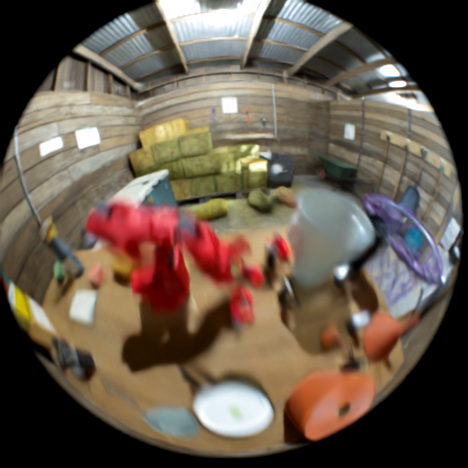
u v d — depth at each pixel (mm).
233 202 2297
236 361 149
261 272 275
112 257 363
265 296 247
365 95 1061
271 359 144
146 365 126
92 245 749
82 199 879
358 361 58
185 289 238
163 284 219
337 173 2110
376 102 644
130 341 161
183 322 214
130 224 134
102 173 1188
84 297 205
